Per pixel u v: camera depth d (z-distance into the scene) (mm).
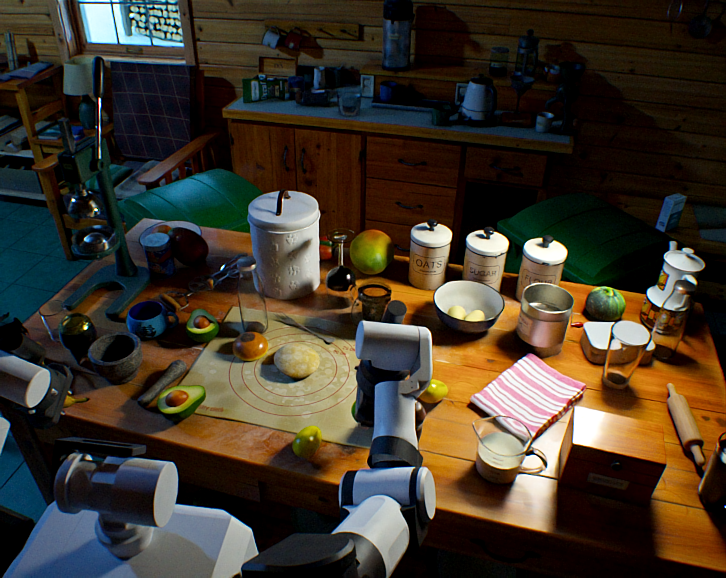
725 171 3042
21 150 3878
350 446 1287
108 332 1600
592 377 1450
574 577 1219
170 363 1500
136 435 1318
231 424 1338
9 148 3834
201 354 1526
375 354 1007
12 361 923
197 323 1533
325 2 3154
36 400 940
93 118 3754
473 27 3016
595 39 2881
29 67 3672
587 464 1142
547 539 1117
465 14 2992
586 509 1152
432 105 2991
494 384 1403
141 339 1576
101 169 1521
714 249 2831
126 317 1653
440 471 1232
